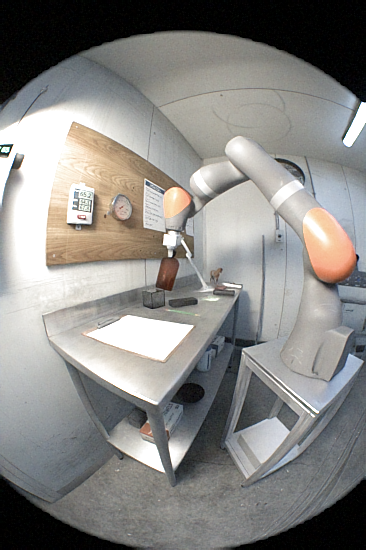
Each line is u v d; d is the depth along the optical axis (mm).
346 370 316
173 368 332
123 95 418
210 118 855
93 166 478
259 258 1590
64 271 481
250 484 366
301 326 421
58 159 330
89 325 545
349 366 327
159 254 1013
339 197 1024
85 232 529
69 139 326
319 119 429
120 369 318
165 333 497
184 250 1338
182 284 1338
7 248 271
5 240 259
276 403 743
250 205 1514
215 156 1517
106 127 456
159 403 236
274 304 1600
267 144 1093
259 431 619
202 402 861
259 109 621
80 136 360
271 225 1468
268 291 1608
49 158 303
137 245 818
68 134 310
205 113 793
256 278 1641
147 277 943
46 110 157
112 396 694
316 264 349
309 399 274
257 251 1586
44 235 387
